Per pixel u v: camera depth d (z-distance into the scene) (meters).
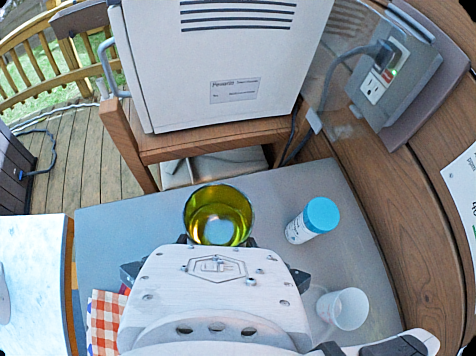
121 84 2.239
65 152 1.346
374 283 0.279
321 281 0.278
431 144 0.200
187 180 0.599
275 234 0.307
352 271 0.287
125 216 0.298
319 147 0.445
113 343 0.208
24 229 0.308
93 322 0.219
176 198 0.320
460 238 0.166
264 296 0.100
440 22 0.122
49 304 0.256
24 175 1.043
